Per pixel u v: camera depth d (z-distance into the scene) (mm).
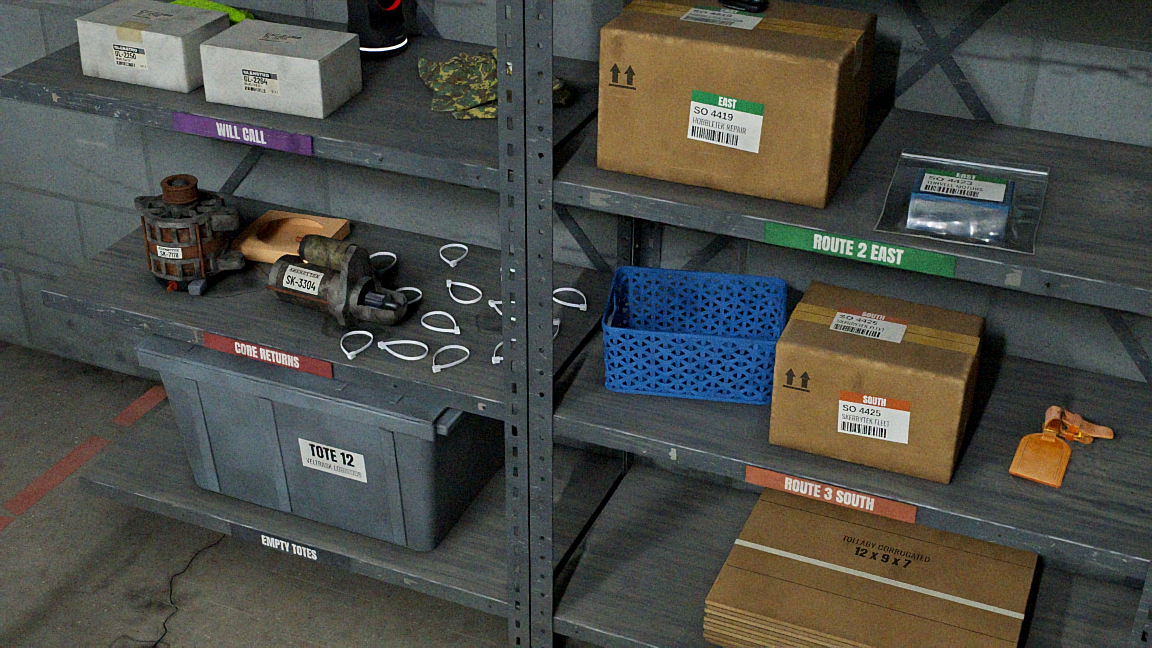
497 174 1992
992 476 2025
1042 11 2053
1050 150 2058
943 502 1973
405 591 2564
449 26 2448
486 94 2170
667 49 1868
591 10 2330
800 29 1893
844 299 2113
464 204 2608
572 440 2763
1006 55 2103
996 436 2111
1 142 3000
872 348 1993
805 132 1845
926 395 1953
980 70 2128
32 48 2847
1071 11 2038
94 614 2507
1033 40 2078
